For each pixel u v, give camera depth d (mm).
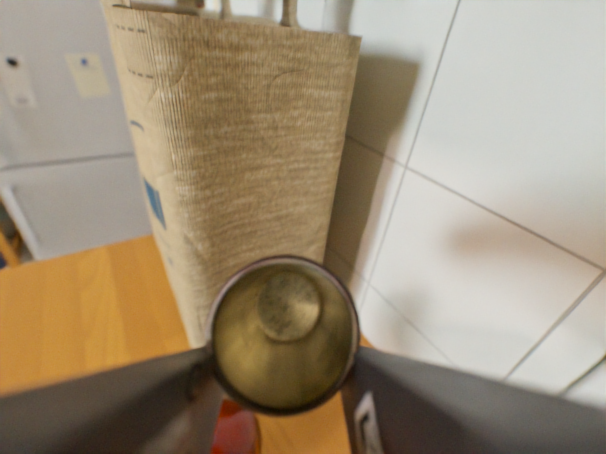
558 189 180
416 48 232
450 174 234
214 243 207
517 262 209
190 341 274
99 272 501
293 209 233
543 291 200
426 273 278
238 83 161
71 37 1077
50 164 1248
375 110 280
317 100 192
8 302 436
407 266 295
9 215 1706
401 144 266
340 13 287
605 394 163
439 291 271
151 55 134
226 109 165
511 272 214
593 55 154
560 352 201
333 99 196
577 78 161
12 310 426
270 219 226
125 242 568
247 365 104
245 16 318
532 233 197
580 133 165
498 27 185
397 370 60
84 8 1057
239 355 104
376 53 264
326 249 411
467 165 222
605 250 169
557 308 196
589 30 153
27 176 1216
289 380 103
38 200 1281
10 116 1096
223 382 84
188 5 1713
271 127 186
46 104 1134
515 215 203
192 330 254
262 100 173
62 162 1274
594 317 181
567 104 167
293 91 180
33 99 1106
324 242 274
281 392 94
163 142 157
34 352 381
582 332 187
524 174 193
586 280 179
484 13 189
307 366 112
